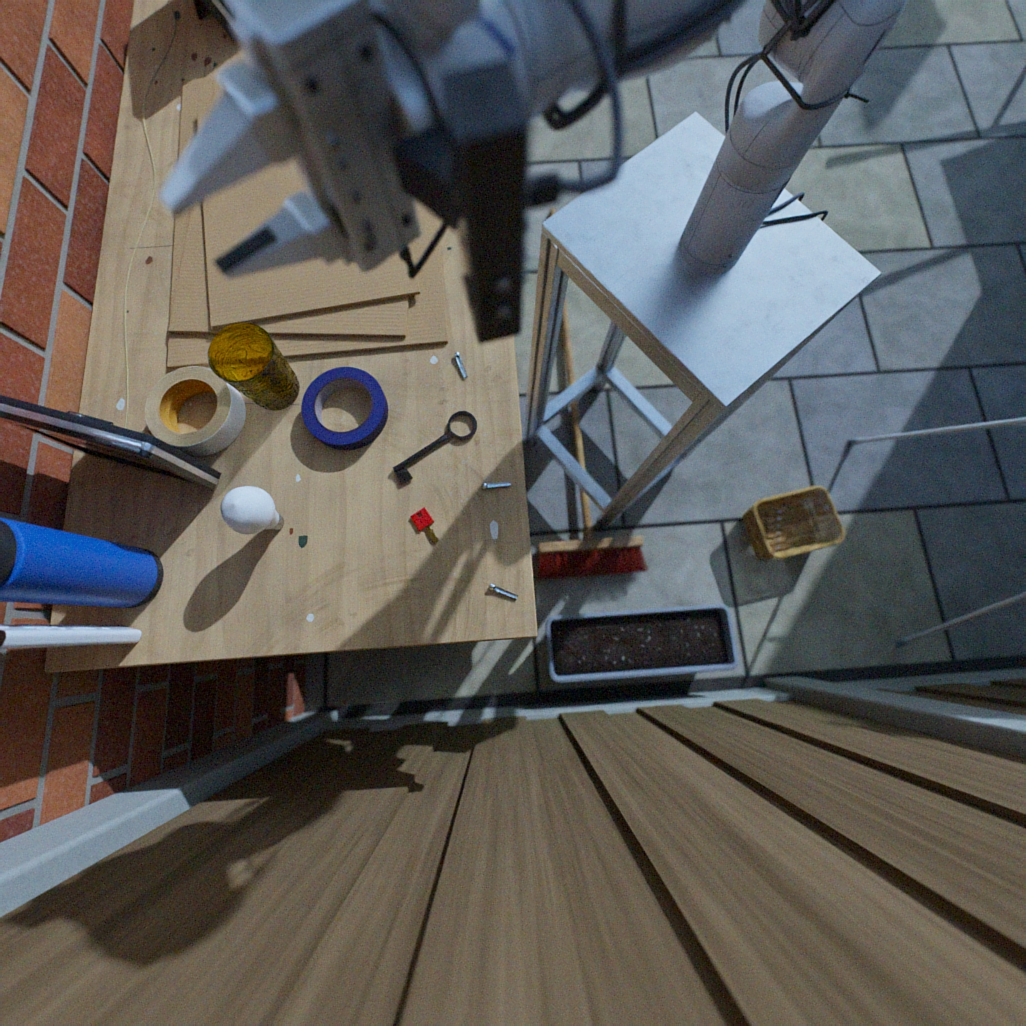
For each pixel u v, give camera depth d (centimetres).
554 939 36.2
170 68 83.1
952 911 37.3
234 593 63.7
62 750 64.8
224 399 65.6
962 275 174.0
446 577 64.3
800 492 144.9
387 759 92.2
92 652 62.1
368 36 19.3
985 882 39.5
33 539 46.8
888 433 160.7
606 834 55.9
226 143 19.7
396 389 70.2
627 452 159.0
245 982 34.0
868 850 45.9
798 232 74.0
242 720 108.3
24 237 64.2
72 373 70.2
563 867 49.1
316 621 63.0
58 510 66.5
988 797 55.8
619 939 37.5
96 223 76.3
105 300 73.2
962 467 158.2
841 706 110.3
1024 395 163.8
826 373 165.4
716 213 63.3
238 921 41.6
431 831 60.3
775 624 147.1
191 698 91.5
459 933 37.8
